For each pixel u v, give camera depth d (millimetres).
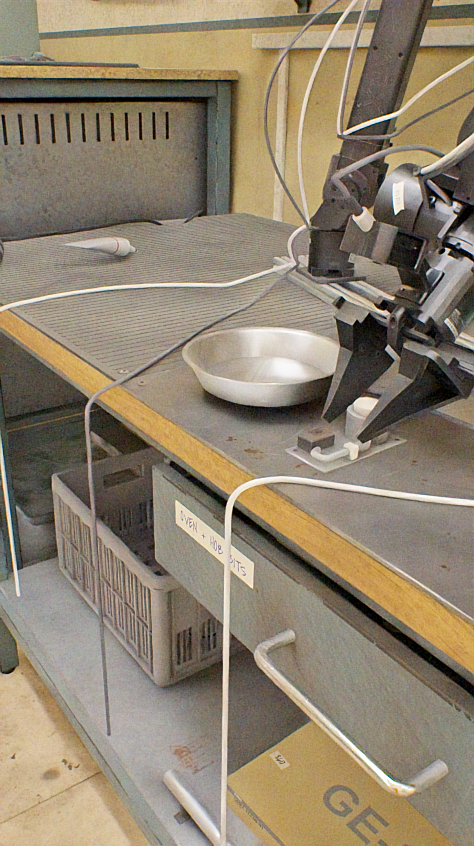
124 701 1213
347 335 599
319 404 672
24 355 1508
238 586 642
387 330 602
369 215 515
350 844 946
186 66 1649
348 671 539
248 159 1547
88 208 1479
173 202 1582
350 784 1025
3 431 1479
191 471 695
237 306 947
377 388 709
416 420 645
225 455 583
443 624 431
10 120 1338
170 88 1436
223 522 639
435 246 589
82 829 1262
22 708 1500
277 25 1389
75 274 1080
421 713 485
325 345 717
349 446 570
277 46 1376
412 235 520
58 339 821
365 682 526
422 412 570
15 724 1463
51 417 1569
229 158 1561
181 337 832
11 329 933
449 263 565
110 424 1621
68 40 2067
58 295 964
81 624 1379
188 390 696
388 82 870
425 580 441
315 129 1370
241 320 892
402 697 497
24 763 1381
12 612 1425
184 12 1611
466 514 508
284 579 581
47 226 1444
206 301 965
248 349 743
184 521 696
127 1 1782
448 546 473
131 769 1095
